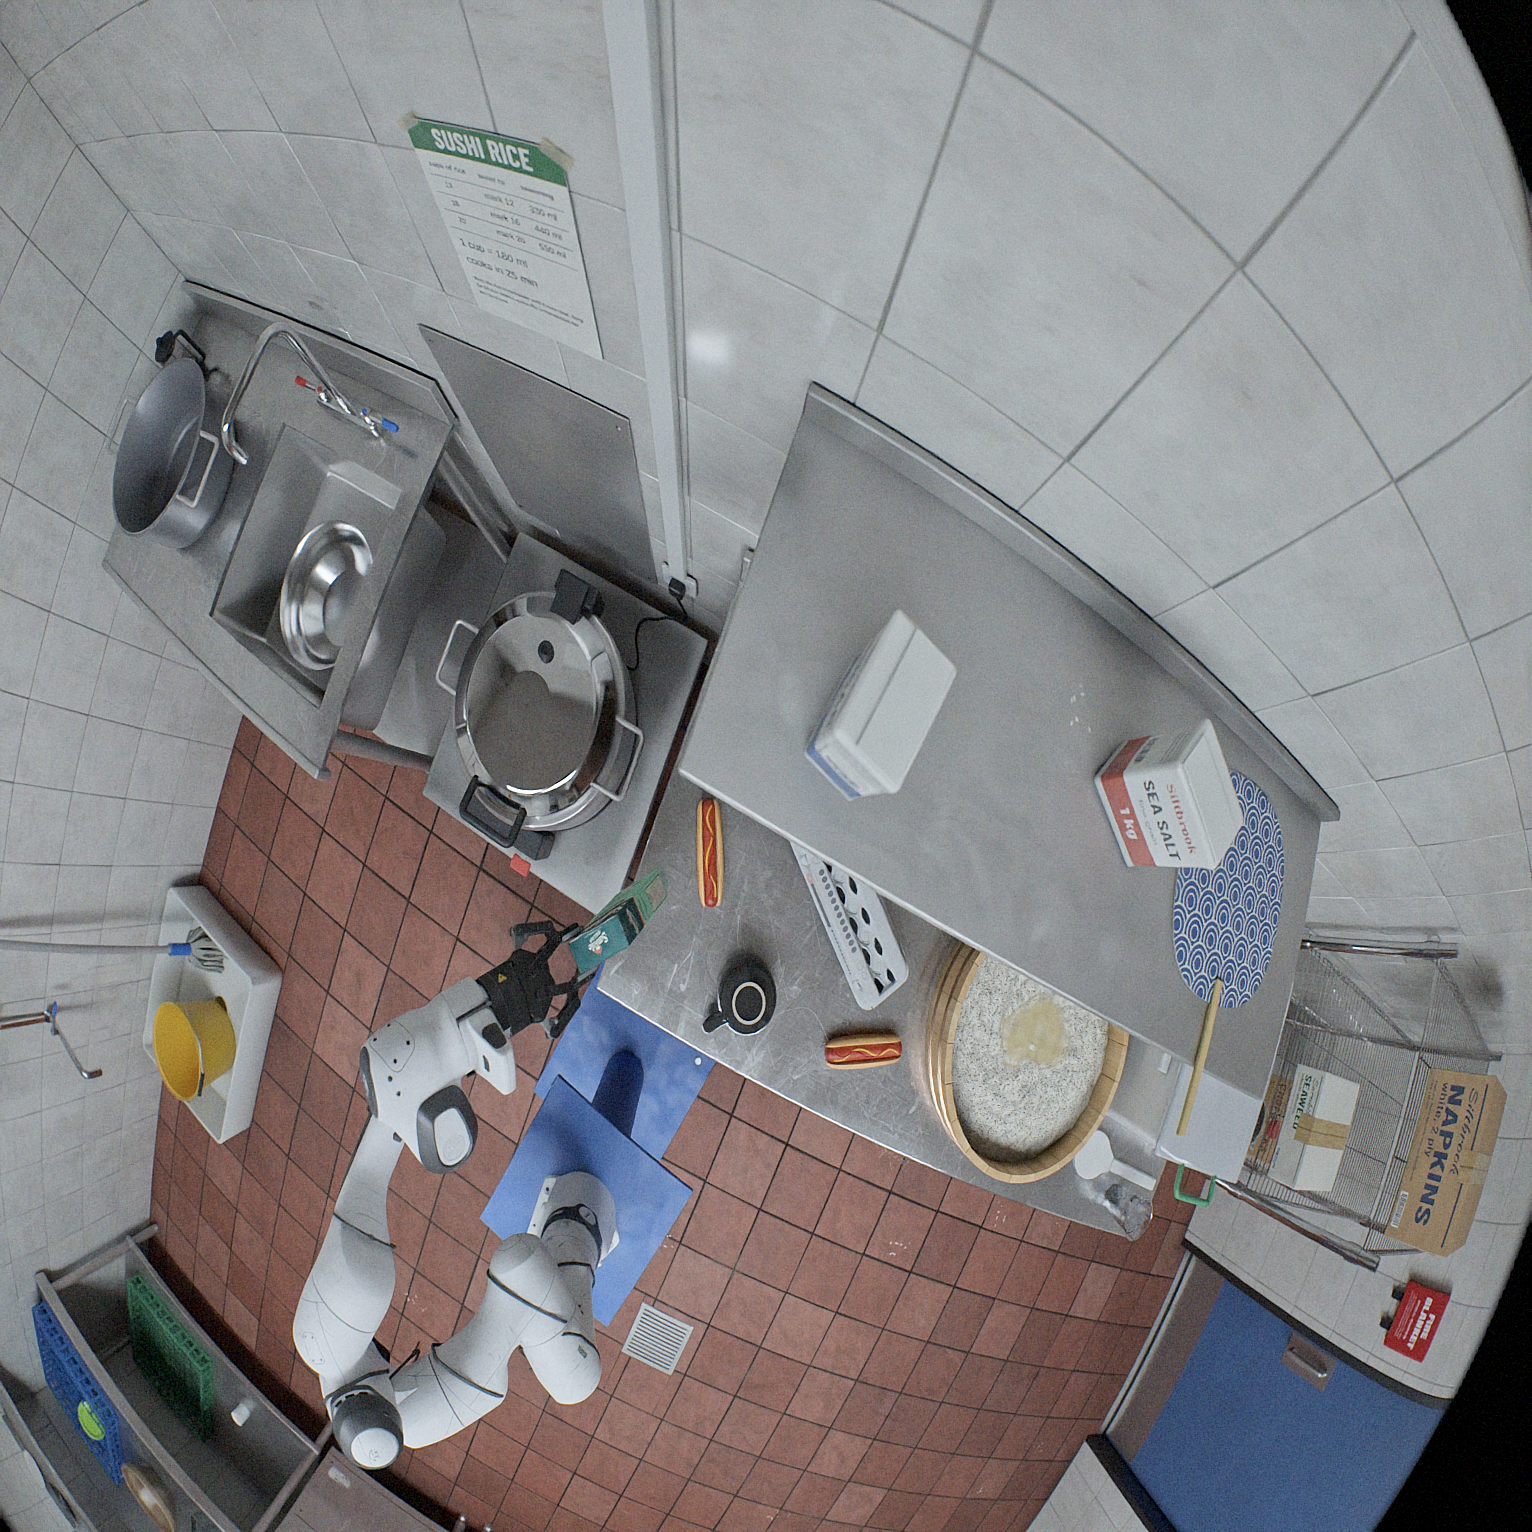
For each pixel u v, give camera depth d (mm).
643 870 1098
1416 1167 381
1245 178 200
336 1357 543
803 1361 1740
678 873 1097
